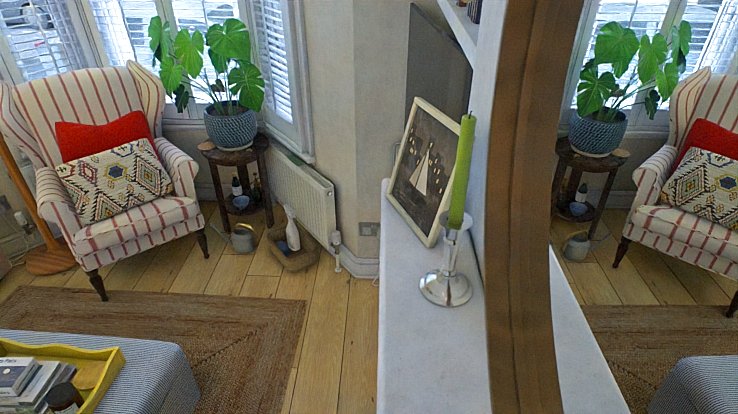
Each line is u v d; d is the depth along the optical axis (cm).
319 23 187.0
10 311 218.2
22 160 240.7
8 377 120.8
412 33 158.3
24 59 221.9
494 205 50.8
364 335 206.9
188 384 153.2
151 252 256.2
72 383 130.9
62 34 238.4
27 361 125.1
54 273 240.3
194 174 227.3
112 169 205.1
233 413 174.7
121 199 207.4
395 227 85.3
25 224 245.7
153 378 134.3
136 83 234.8
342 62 182.6
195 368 191.1
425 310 67.8
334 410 176.1
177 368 143.4
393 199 91.0
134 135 221.6
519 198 49.9
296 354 198.1
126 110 233.2
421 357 60.7
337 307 221.3
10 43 216.7
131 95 233.4
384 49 172.6
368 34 169.6
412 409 54.4
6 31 220.1
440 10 163.9
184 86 254.5
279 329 208.8
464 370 59.0
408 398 55.7
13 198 244.0
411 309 67.9
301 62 208.9
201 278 238.4
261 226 277.2
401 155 88.6
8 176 232.2
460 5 118.8
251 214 262.7
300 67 211.3
